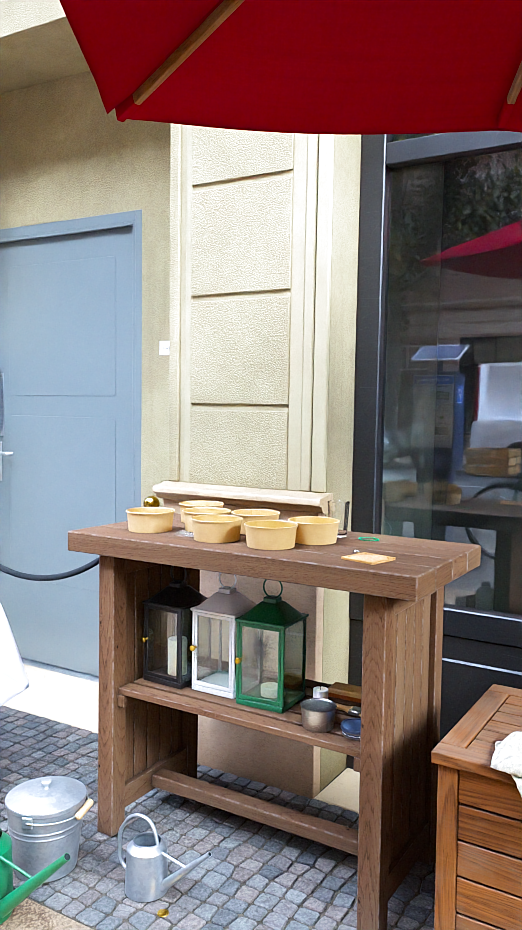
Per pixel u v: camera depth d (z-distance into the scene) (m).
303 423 2.632
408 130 1.948
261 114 1.904
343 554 2.061
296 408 2.648
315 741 2.038
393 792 2.045
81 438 3.726
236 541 2.232
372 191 2.693
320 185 2.551
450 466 4.186
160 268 3.402
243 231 2.708
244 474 2.759
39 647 3.950
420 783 2.224
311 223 2.578
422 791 2.242
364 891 1.962
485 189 4.019
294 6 1.664
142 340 3.475
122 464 3.606
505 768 1.618
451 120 1.936
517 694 2.078
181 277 2.872
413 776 2.171
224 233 2.748
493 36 1.730
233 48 1.759
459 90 1.856
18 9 3.200
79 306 3.687
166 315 3.399
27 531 3.949
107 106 1.871
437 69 1.797
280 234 2.634
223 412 2.791
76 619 3.809
